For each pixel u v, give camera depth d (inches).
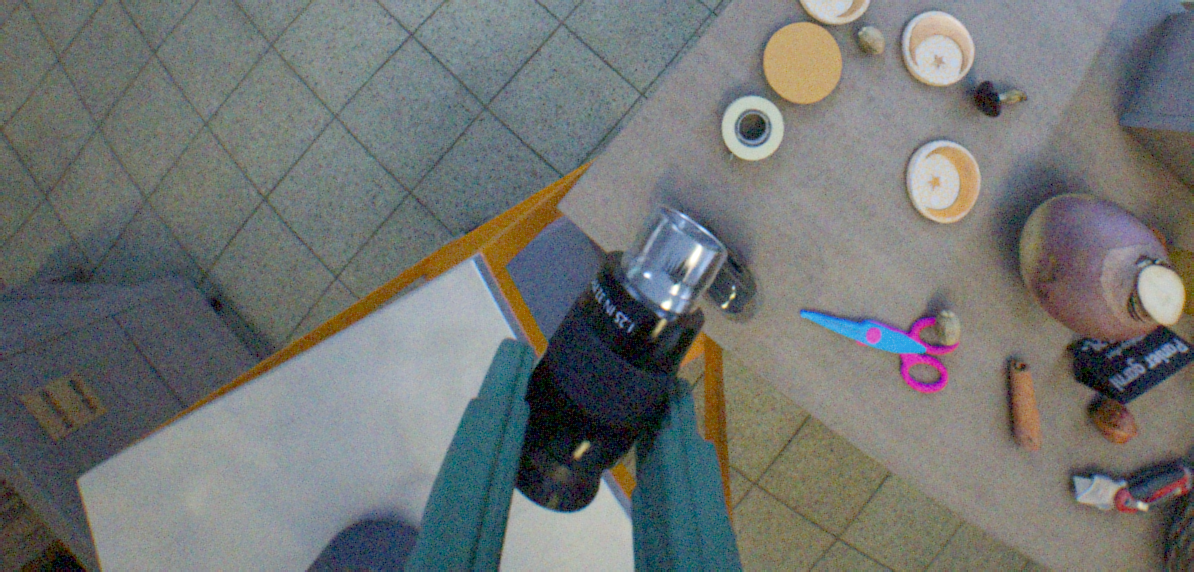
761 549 35.90
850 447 38.60
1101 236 11.84
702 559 3.18
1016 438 13.10
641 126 14.45
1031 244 13.28
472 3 43.36
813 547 36.30
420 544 2.43
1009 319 14.30
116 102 37.28
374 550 10.32
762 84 15.09
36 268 32.84
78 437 19.80
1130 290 10.73
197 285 35.15
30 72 36.36
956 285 14.38
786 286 13.90
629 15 44.67
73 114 36.32
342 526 11.19
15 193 33.88
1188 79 14.55
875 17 15.94
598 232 13.68
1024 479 13.22
